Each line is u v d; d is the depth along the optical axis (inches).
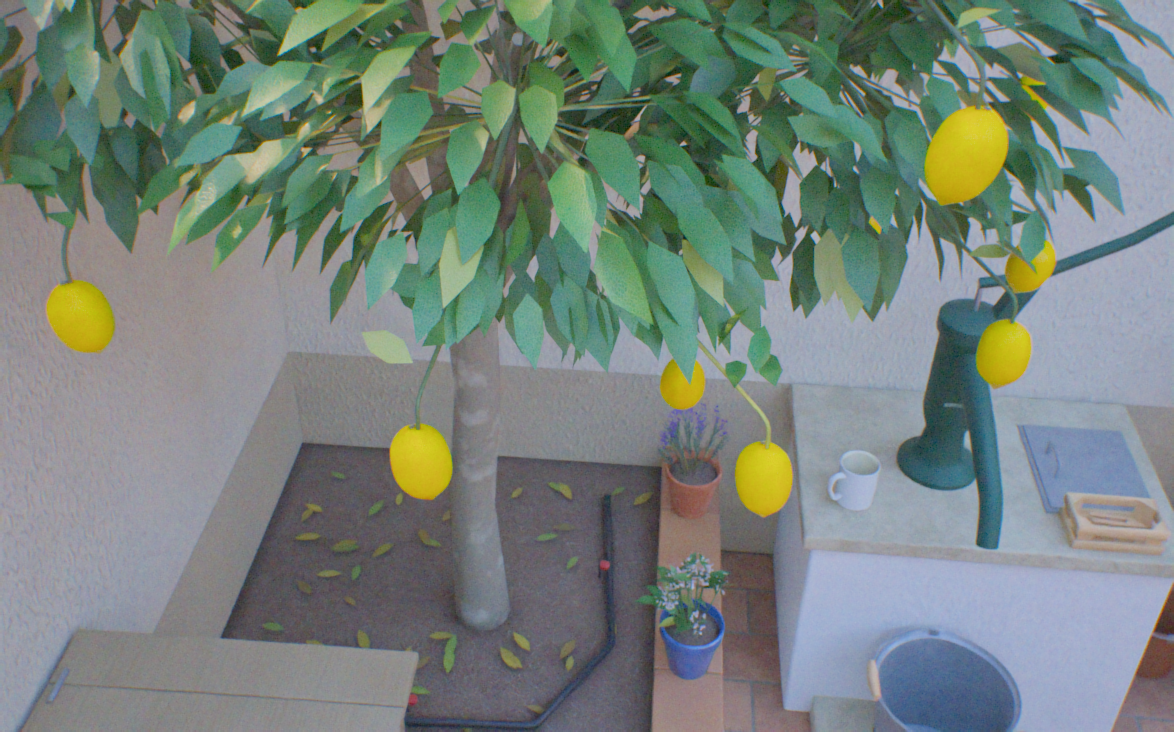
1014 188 99.68
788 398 113.92
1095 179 51.49
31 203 67.71
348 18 41.83
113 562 80.66
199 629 97.08
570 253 45.83
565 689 96.70
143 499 84.69
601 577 107.64
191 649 74.15
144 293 82.78
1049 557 95.39
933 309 106.96
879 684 99.79
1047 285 104.67
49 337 70.44
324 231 107.49
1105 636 100.93
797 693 108.44
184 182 46.51
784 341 110.21
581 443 119.25
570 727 95.02
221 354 97.95
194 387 92.66
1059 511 98.77
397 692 71.74
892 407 109.59
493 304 44.54
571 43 39.39
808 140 44.78
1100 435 106.25
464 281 40.98
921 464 101.75
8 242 65.61
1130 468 102.85
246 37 52.80
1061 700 105.87
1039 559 95.60
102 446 77.93
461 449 91.85
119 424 80.16
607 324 45.40
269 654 73.89
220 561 100.78
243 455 104.74
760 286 48.17
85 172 73.64
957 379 93.97
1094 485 101.06
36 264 68.57
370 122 42.35
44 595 71.86
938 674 102.55
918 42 50.00
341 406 119.05
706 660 94.13
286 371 115.47
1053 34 54.32
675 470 109.25
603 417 117.11
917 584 99.40
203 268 93.07
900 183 50.89
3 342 65.67
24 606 69.69
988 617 100.87
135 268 81.17
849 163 50.89
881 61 69.28
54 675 72.56
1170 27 91.37
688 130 44.98
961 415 97.62
